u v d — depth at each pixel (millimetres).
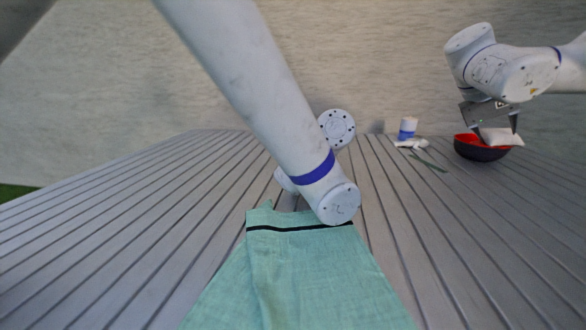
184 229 436
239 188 590
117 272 343
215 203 526
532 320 267
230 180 636
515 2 799
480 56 451
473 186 577
